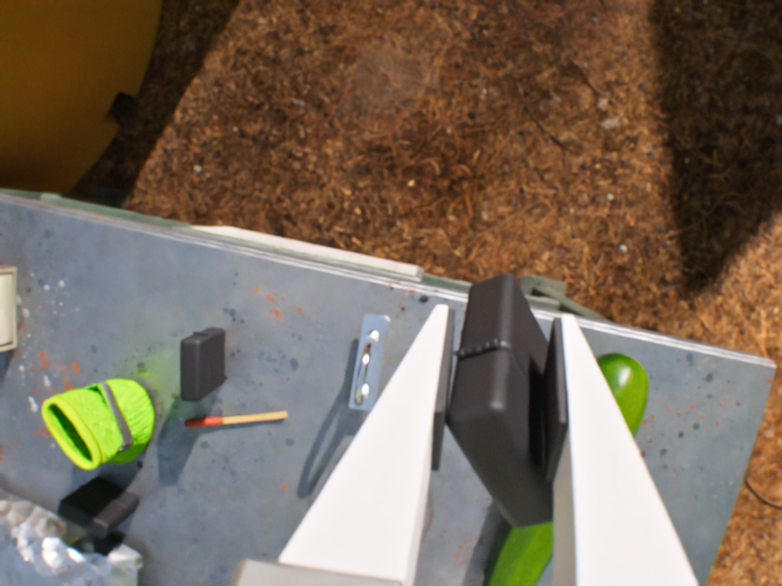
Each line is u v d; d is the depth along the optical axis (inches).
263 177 46.76
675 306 44.89
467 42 44.79
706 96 43.53
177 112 46.94
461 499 16.76
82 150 44.36
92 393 15.28
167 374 17.20
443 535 16.88
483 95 44.98
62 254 17.22
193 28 46.37
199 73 46.58
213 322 16.97
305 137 46.29
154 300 17.07
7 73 31.88
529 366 5.83
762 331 44.41
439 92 45.24
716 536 16.24
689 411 16.07
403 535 3.90
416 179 45.84
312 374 16.85
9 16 29.77
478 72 44.89
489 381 5.13
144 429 16.37
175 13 46.40
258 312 16.84
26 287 17.40
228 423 17.15
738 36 42.91
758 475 45.19
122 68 43.10
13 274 17.28
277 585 3.48
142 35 44.14
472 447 5.09
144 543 17.68
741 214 43.94
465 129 45.28
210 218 47.32
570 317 5.68
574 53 44.18
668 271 44.75
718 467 16.10
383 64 45.42
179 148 47.13
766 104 43.12
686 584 3.46
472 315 6.08
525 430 5.15
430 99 45.32
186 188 47.31
